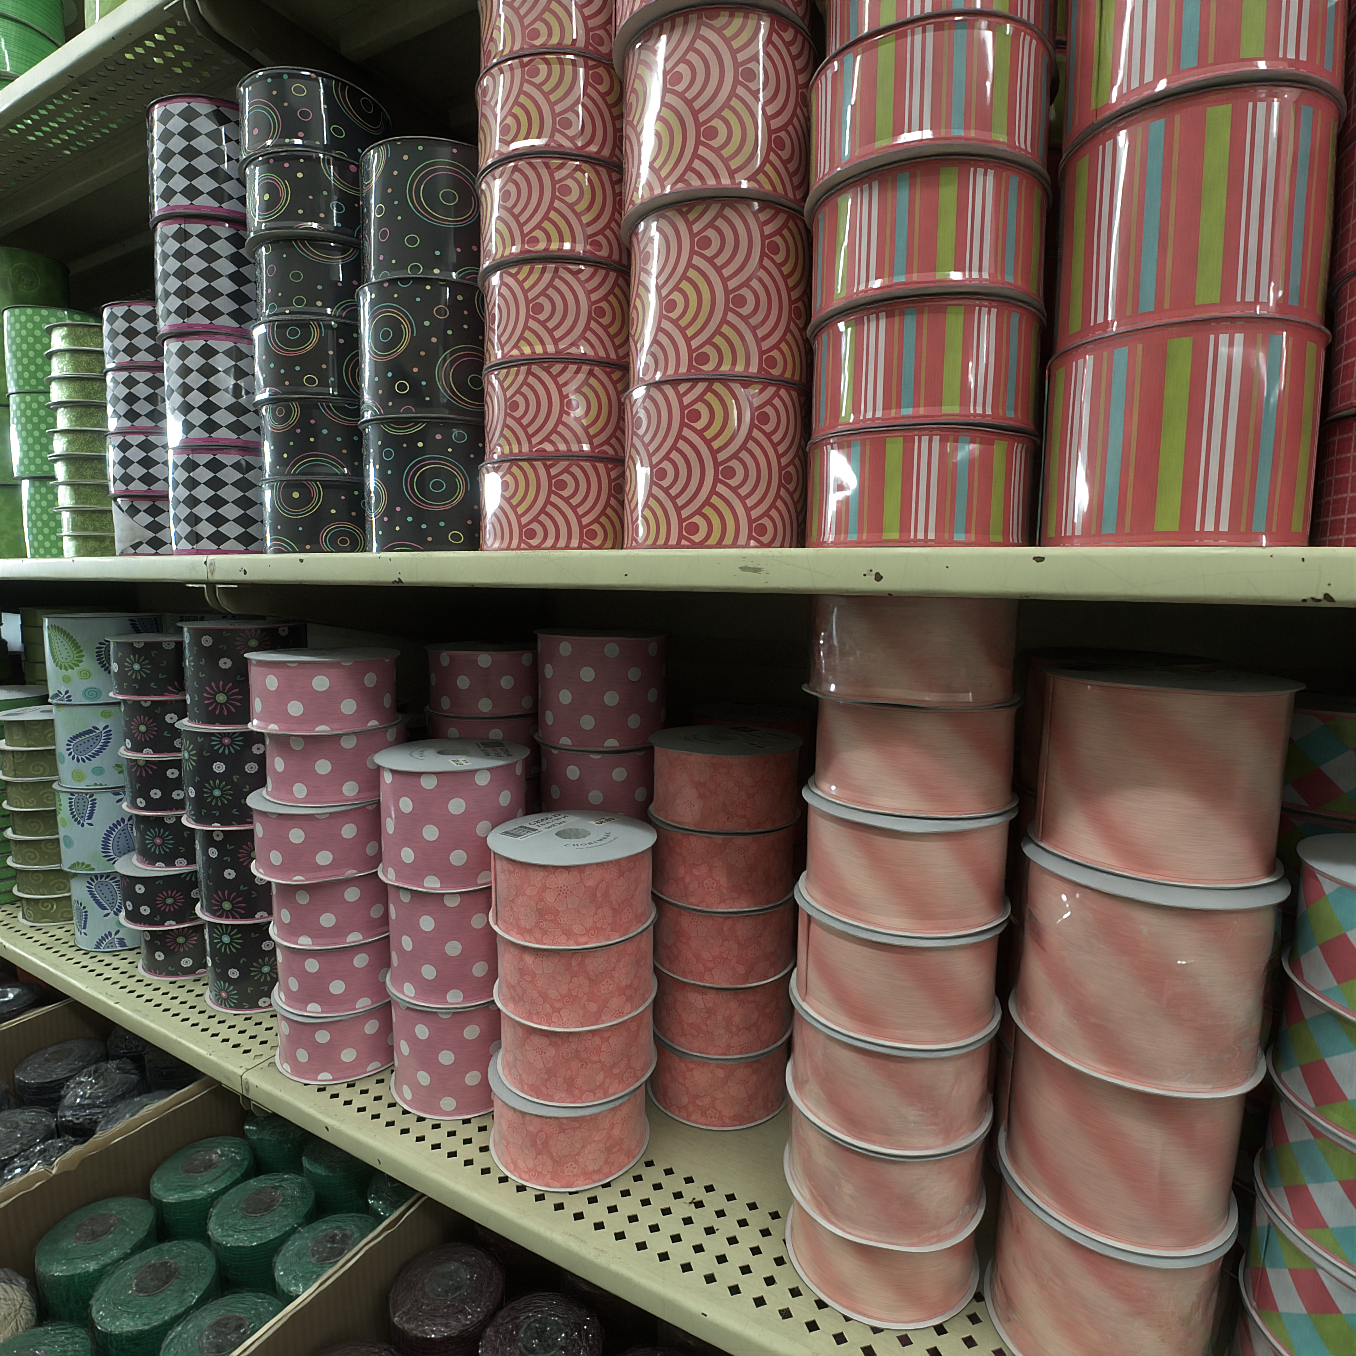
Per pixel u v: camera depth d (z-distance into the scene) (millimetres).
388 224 584
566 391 534
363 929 708
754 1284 509
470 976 658
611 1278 523
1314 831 463
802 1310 490
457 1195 589
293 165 621
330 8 662
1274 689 386
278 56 667
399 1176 621
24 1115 812
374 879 711
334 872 682
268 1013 822
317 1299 577
